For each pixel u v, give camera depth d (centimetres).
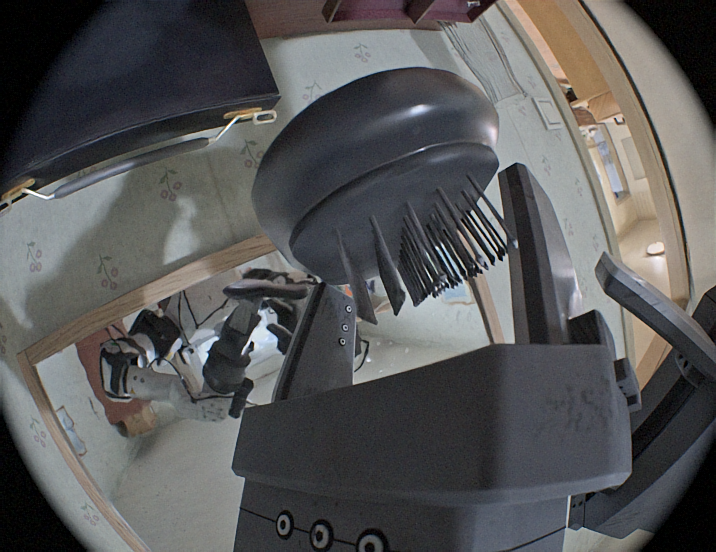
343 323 14.7
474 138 6.3
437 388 5.3
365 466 5.6
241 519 8.1
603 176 429.5
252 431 9.5
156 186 34.1
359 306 6.6
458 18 35.6
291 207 6.3
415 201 6.9
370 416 6.2
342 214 6.3
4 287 24.2
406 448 5.2
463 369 5.1
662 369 10.1
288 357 13.0
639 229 438.8
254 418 9.8
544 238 6.8
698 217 92.4
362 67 45.4
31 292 26.5
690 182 90.6
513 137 56.9
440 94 5.1
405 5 31.9
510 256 7.1
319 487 6.2
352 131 5.0
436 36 52.0
